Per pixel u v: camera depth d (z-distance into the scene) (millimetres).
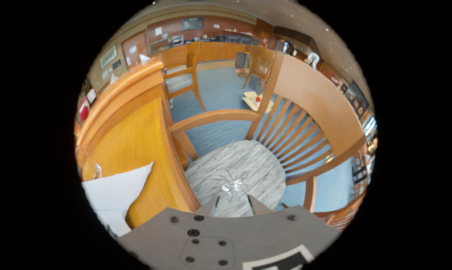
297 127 1250
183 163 718
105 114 113
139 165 119
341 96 111
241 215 278
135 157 125
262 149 453
